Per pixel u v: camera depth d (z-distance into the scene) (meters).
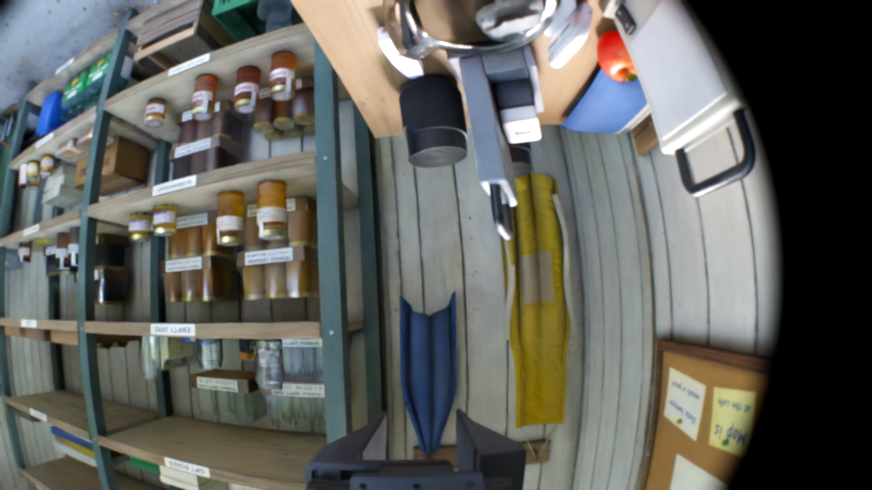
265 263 1.058
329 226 0.792
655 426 0.473
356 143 1.166
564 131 0.984
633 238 0.621
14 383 1.790
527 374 0.979
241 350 1.118
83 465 1.421
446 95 0.444
